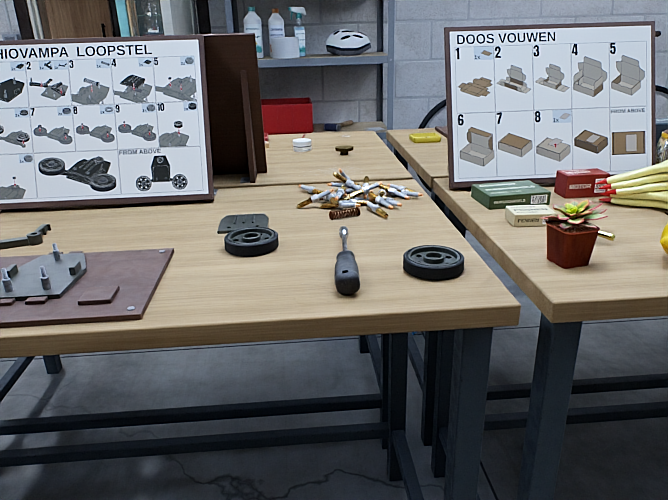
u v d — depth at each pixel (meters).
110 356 2.068
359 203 1.050
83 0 4.623
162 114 1.090
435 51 3.434
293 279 0.760
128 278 0.759
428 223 0.956
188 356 2.053
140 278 0.758
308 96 3.479
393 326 0.673
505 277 2.607
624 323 2.187
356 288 0.701
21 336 0.640
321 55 3.205
